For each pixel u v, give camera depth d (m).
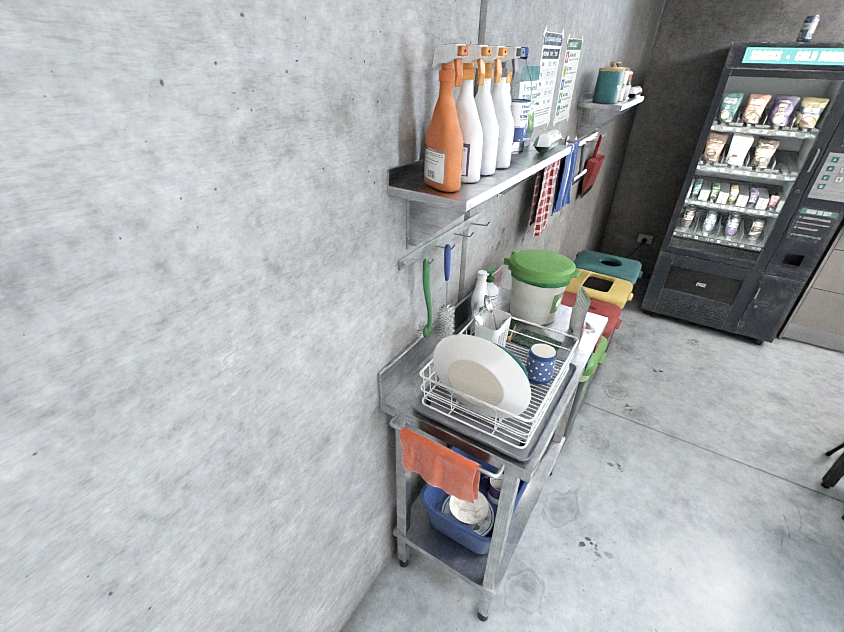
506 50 0.902
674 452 2.221
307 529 1.109
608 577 1.684
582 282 2.496
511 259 1.540
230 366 0.730
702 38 3.061
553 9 1.438
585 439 2.286
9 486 0.504
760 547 1.798
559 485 2.039
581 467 2.130
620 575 1.691
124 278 0.542
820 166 2.450
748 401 2.562
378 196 0.936
